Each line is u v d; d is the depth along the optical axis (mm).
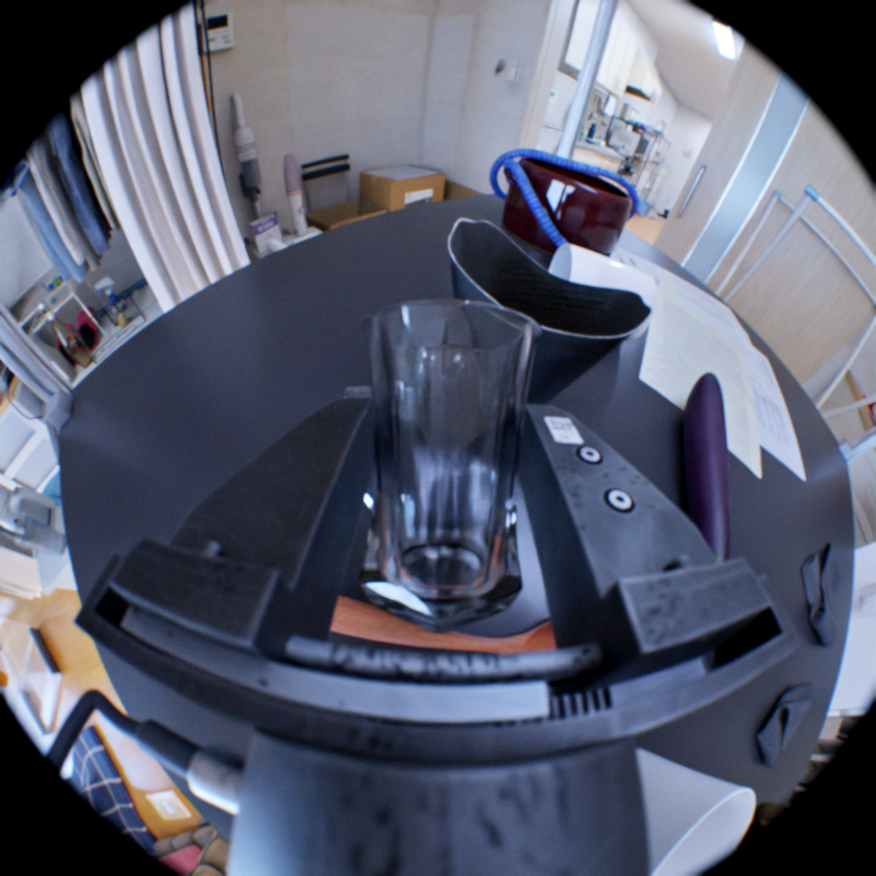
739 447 250
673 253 870
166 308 614
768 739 82
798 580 175
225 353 237
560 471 73
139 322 745
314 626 51
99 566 131
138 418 195
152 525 158
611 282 232
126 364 222
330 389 227
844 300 359
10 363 96
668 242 857
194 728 98
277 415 212
